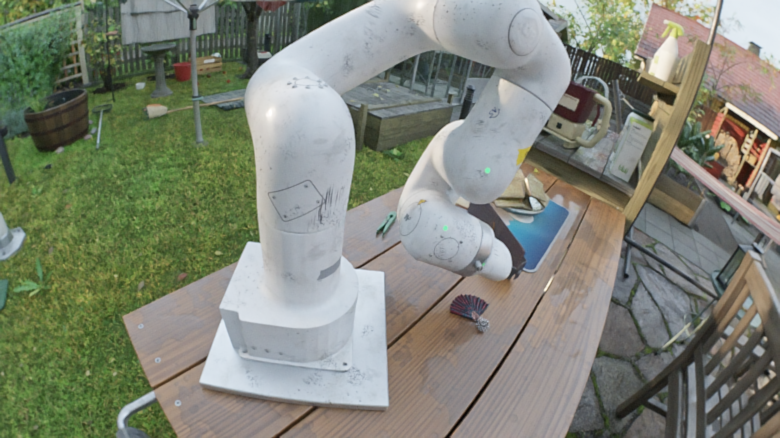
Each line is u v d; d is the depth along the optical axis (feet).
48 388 2.205
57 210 4.665
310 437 0.906
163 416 2.638
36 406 1.939
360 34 0.992
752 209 4.921
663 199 9.911
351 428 0.960
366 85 11.408
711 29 3.034
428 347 1.294
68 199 5.019
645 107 26.832
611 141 4.414
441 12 0.867
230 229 5.333
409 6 0.968
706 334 2.364
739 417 1.210
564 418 1.055
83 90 7.117
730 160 20.514
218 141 8.218
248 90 0.876
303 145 0.674
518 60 0.826
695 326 4.981
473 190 1.091
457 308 1.480
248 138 8.626
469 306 1.499
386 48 1.054
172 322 1.133
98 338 3.065
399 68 16.074
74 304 3.261
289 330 0.948
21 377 2.054
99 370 2.741
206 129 8.634
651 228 8.487
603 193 3.023
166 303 1.198
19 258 3.430
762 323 1.417
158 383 0.910
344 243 1.758
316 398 0.987
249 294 1.008
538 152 3.383
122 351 3.023
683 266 6.949
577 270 1.890
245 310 0.953
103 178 5.879
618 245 2.243
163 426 2.524
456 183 1.124
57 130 6.116
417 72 15.621
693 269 6.924
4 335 2.276
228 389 0.941
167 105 10.199
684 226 9.290
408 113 9.245
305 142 0.672
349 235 1.822
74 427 2.010
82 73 11.449
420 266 1.707
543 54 0.865
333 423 0.964
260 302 0.992
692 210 9.161
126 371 2.861
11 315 2.620
